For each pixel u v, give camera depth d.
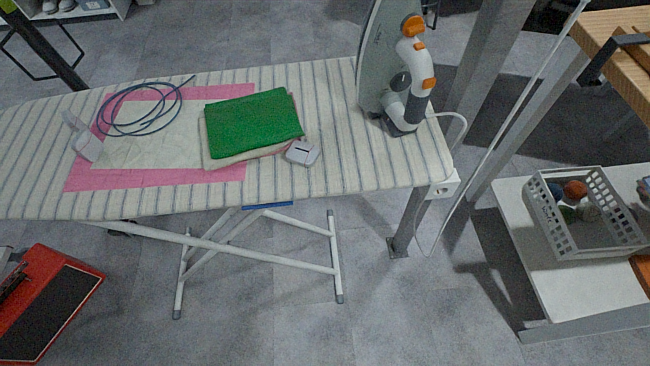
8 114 0.685
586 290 1.082
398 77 0.528
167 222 1.509
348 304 1.270
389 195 1.519
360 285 1.306
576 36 0.751
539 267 1.130
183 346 1.222
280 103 0.640
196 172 0.575
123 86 0.715
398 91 0.557
